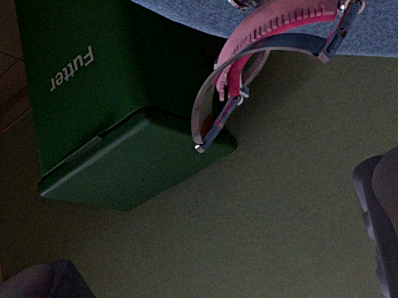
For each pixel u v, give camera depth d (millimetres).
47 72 1327
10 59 1732
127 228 1558
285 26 153
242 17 290
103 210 1618
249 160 1338
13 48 1691
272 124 1308
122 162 1235
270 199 1299
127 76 1159
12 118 1887
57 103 1295
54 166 1281
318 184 1232
